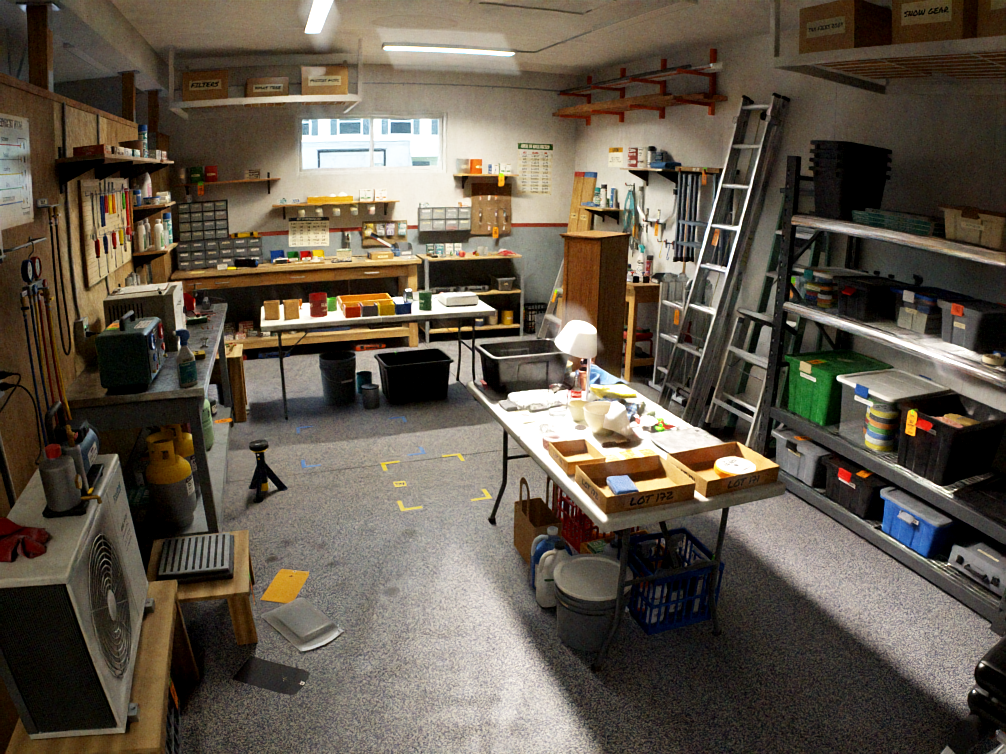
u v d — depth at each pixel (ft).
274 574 9.782
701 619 8.949
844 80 10.379
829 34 9.069
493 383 10.469
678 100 16.161
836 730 6.788
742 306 16.610
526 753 6.712
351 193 22.199
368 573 9.977
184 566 8.029
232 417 15.309
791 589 9.634
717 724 7.066
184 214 20.364
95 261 10.443
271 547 10.511
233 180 20.022
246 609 8.027
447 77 22.064
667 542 8.152
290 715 7.029
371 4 12.954
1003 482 9.409
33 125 7.199
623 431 8.759
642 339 19.728
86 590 4.523
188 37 14.327
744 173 15.870
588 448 8.414
